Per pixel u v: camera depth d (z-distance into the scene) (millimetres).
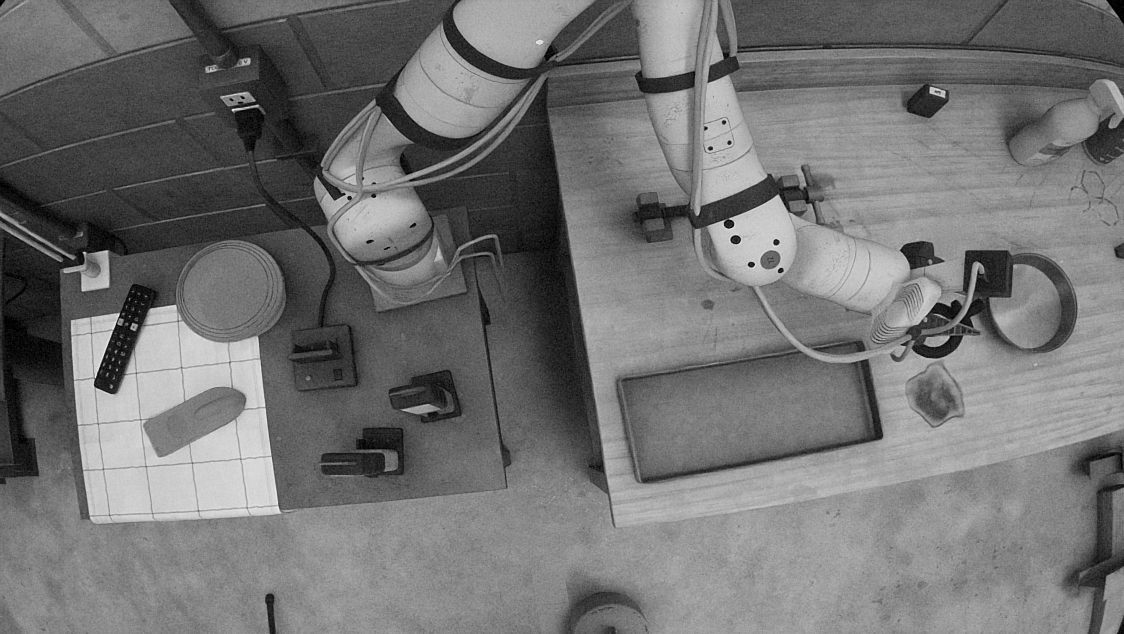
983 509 1885
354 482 1107
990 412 1029
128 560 1846
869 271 743
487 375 1133
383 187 790
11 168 996
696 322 1046
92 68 795
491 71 636
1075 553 1860
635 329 1044
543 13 580
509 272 1975
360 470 870
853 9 905
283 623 1829
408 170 879
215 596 1836
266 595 1828
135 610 1823
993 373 1037
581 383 1761
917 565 1862
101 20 700
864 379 1028
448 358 1136
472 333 1142
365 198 816
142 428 1114
